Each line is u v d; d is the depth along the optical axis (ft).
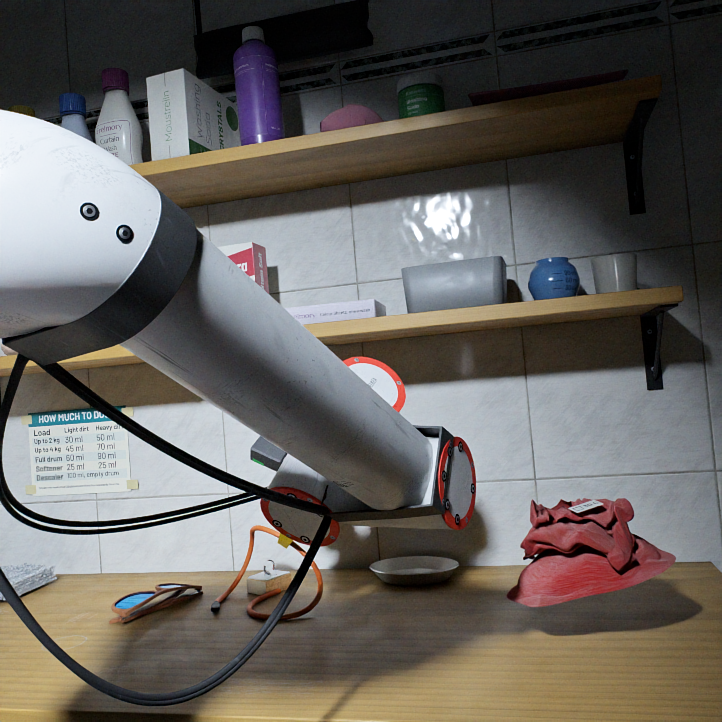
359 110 3.299
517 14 3.563
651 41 3.409
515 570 3.396
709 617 2.573
